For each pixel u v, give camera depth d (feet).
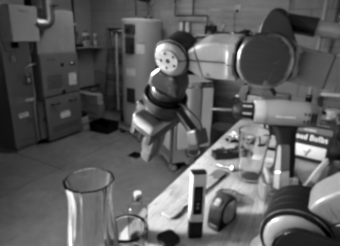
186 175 2.666
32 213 6.688
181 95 1.104
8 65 9.082
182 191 2.395
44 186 7.848
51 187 7.809
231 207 1.933
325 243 0.790
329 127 2.947
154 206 2.176
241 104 2.126
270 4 10.703
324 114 4.941
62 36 10.574
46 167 8.926
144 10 13.418
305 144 3.018
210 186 2.459
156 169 9.024
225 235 1.886
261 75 0.820
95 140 11.240
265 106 2.068
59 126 11.053
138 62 11.937
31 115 10.131
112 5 14.203
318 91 10.734
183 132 8.243
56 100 10.711
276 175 1.686
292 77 0.877
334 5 9.803
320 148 2.943
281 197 0.975
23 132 9.965
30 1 9.351
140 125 1.159
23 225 6.272
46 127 10.625
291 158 2.170
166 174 8.726
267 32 0.788
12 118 9.511
